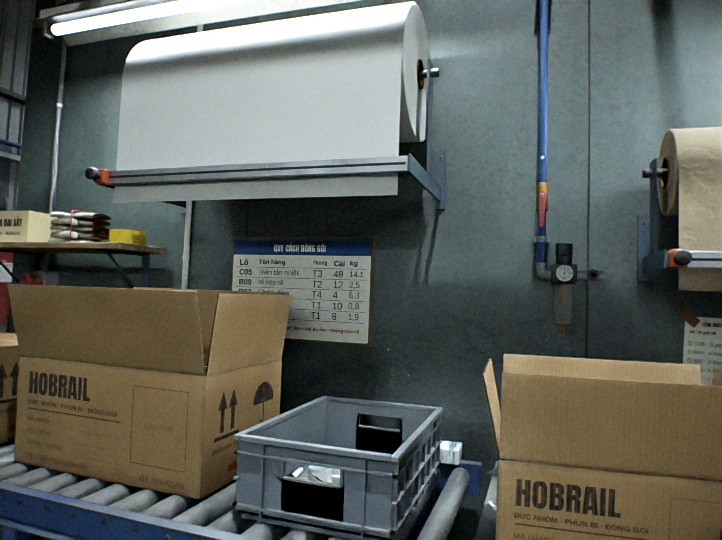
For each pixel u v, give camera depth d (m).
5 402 1.391
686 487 0.725
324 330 1.602
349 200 1.611
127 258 1.863
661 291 1.330
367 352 1.565
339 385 1.587
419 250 1.534
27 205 2.034
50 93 2.031
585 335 1.381
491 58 1.501
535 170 1.445
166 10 1.490
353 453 0.927
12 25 4.777
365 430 1.373
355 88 1.237
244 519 1.033
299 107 1.280
